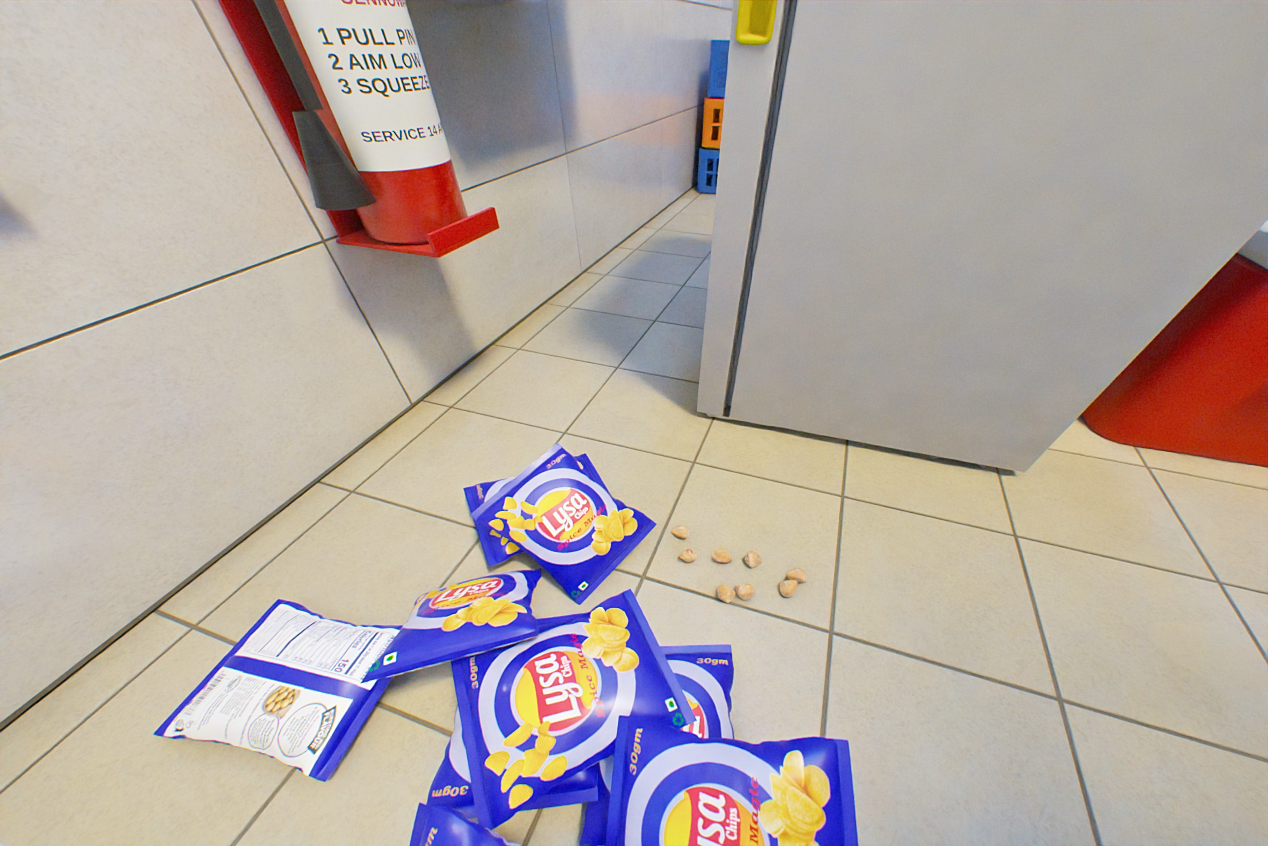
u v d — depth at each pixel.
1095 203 0.406
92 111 0.360
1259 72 0.328
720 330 0.610
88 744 0.395
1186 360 0.601
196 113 0.417
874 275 0.504
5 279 0.342
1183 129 0.359
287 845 0.347
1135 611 0.497
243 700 0.387
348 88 0.429
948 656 0.459
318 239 0.545
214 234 0.452
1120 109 0.361
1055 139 0.384
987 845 0.351
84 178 0.365
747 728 0.409
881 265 0.494
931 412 0.608
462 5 0.646
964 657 0.458
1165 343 0.622
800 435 0.712
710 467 0.657
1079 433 0.722
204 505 0.505
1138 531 0.578
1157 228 0.407
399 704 0.421
